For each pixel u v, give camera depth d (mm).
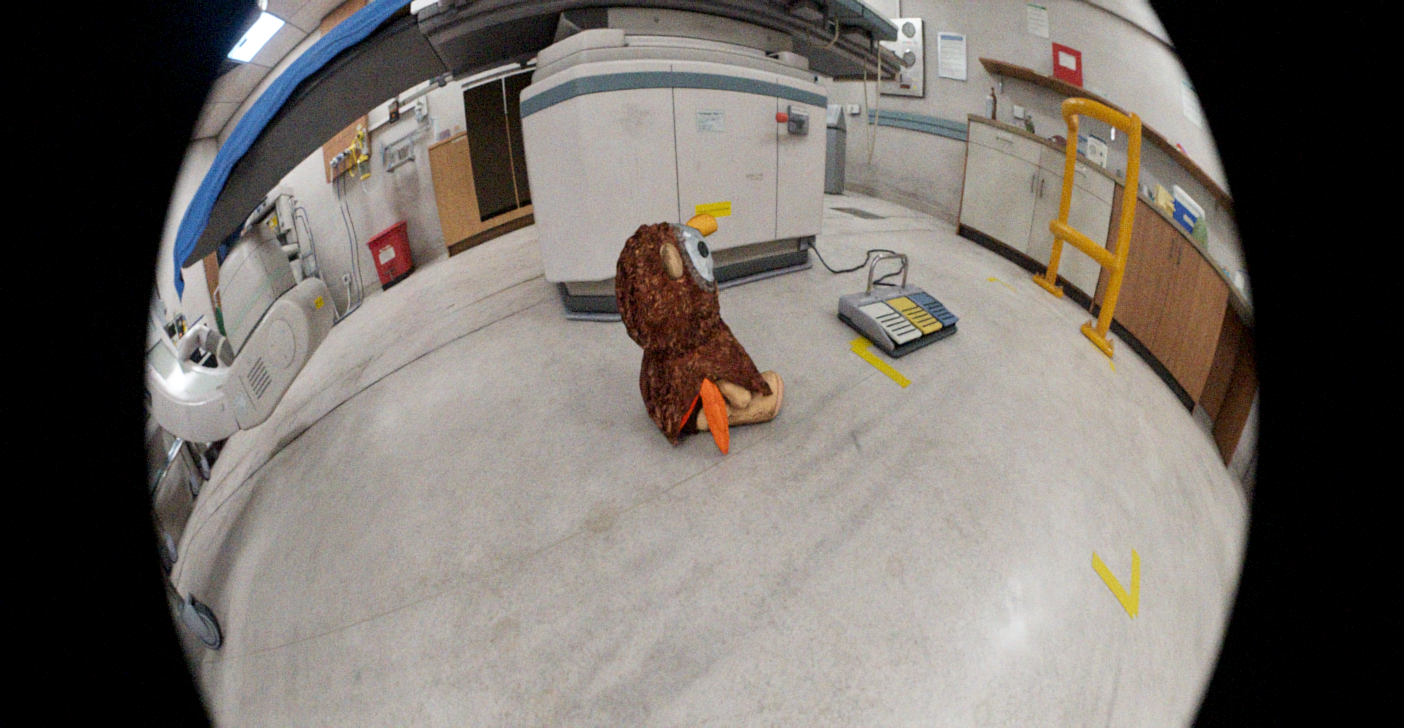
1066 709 117
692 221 391
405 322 1103
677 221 747
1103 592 178
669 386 434
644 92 559
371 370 792
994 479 380
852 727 209
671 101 595
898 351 629
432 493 417
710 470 448
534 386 619
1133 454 308
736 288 923
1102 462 334
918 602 283
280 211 762
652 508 407
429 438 515
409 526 366
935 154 2238
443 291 1345
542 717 223
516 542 367
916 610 277
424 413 577
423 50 370
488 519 390
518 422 540
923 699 209
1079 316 988
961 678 209
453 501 409
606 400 572
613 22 531
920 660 238
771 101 697
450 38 355
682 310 366
